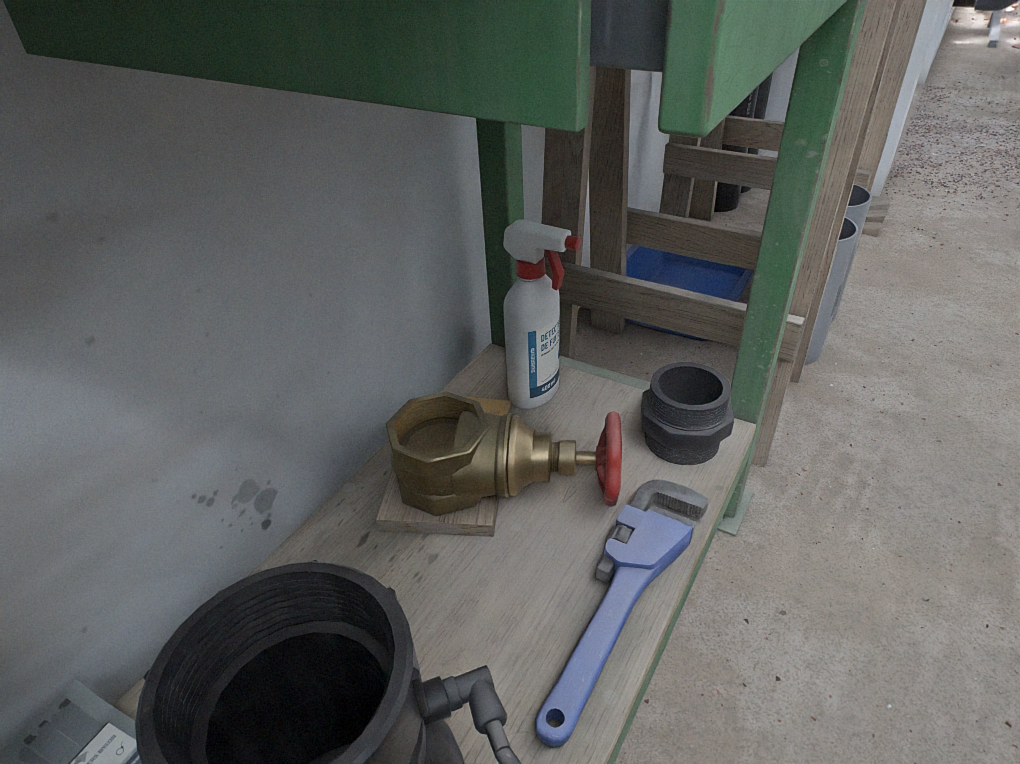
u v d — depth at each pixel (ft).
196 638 0.926
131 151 1.647
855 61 2.358
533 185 3.469
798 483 3.209
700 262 4.825
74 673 1.933
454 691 1.043
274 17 0.815
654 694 2.437
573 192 3.141
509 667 1.915
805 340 3.603
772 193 2.159
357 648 1.043
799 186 2.105
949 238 5.085
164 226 1.778
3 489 1.615
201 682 0.954
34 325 1.569
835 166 2.540
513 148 2.623
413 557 2.231
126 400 1.828
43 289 1.564
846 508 3.077
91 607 1.919
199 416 2.055
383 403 2.873
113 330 1.739
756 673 2.483
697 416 2.364
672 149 4.558
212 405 2.086
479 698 1.035
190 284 1.896
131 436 1.873
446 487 2.202
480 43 0.696
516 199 2.758
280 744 1.144
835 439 3.434
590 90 2.910
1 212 1.446
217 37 0.881
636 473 2.490
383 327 2.720
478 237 3.151
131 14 0.940
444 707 1.031
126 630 2.048
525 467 2.220
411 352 2.945
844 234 3.684
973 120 7.139
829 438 3.441
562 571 2.164
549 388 2.791
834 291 3.654
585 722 1.786
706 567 2.857
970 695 2.389
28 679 1.814
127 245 1.706
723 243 3.568
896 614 2.649
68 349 1.653
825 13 1.033
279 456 2.411
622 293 3.181
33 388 1.608
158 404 1.918
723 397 2.394
